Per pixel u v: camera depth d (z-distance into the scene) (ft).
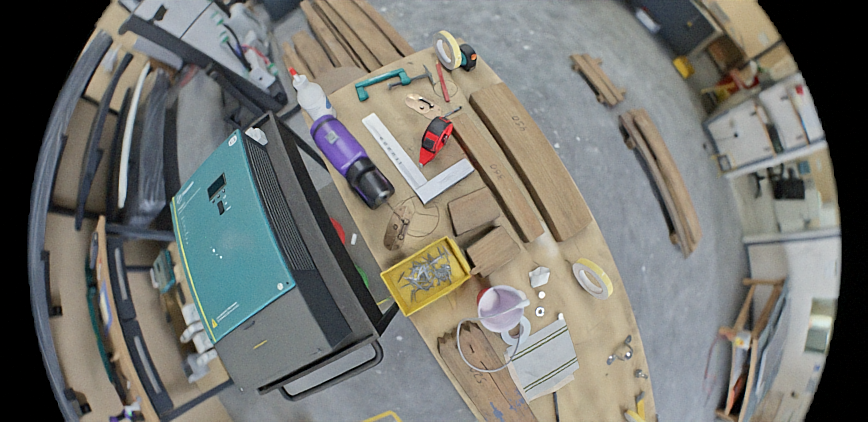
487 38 4.662
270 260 1.401
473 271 1.792
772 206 4.699
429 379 4.345
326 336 1.436
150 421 1.349
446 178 1.930
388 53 3.807
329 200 4.046
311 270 1.741
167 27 0.984
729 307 4.432
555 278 1.959
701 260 4.484
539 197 1.867
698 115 4.713
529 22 4.715
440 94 2.019
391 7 4.705
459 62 1.833
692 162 4.607
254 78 3.444
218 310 1.382
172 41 1.195
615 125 4.596
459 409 4.320
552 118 4.575
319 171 4.490
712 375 4.326
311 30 4.668
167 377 3.018
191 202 1.413
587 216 1.857
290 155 1.919
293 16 4.711
